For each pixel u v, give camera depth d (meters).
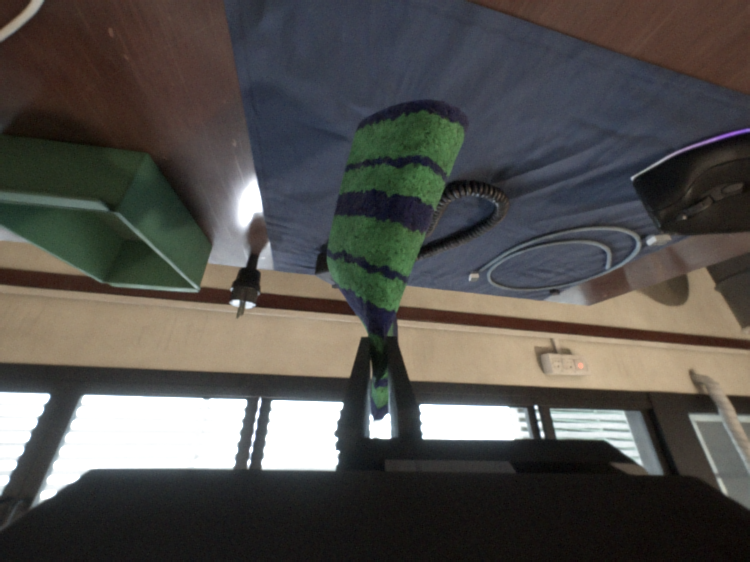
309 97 0.203
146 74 0.192
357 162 0.148
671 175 0.234
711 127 0.216
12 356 0.901
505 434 2.245
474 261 0.424
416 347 1.214
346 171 0.157
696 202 0.224
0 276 0.980
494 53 0.175
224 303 1.108
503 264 0.430
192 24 0.166
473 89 0.195
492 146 0.237
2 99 0.211
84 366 0.927
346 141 0.236
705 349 1.565
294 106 0.209
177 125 0.227
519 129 0.222
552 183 0.274
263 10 0.158
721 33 0.163
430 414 2.173
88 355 0.946
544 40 0.168
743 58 0.175
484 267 0.433
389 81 0.191
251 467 0.955
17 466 0.809
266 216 0.334
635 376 1.400
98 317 1.001
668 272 0.443
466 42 0.170
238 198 0.307
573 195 0.288
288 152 0.248
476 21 0.160
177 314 1.062
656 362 1.469
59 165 0.232
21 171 0.224
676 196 0.230
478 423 2.249
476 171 0.262
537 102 0.202
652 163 0.249
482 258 0.415
